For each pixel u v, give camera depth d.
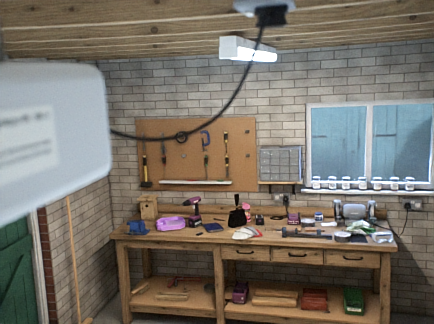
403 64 3.917
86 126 0.526
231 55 1.896
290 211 4.371
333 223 4.104
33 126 0.433
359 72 4.006
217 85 4.314
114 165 4.736
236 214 4.124
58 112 0.473
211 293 4.391
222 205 4.519
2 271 3.505
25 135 0.422
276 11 0.696
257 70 4.200
